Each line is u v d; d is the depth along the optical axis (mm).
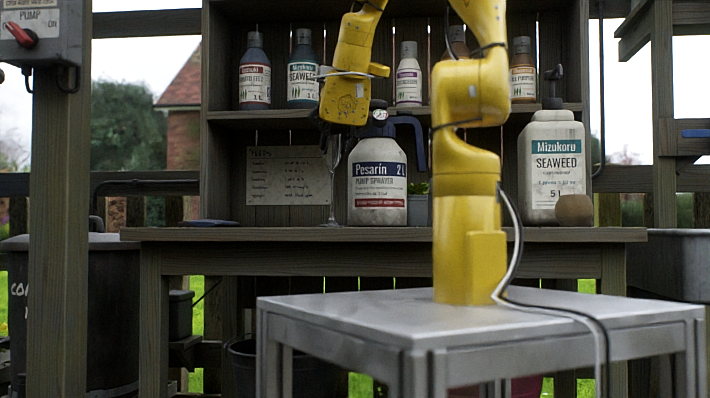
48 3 1114
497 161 859
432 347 604
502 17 894
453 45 1725
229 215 1894
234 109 1919
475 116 858
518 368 660
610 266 1210
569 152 1393
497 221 855
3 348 2174
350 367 694
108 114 26973
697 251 1185
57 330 1154
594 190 2091
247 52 1780
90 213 2482
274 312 872
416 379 593
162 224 19520
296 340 814
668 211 1711
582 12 1615
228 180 1887
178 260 1316
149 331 1317
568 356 698
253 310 2386
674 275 1240
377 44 1873
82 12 1214
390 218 1418
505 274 853
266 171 1896
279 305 858
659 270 1326
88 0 1235
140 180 2255
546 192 1396
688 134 1643
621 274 1207
